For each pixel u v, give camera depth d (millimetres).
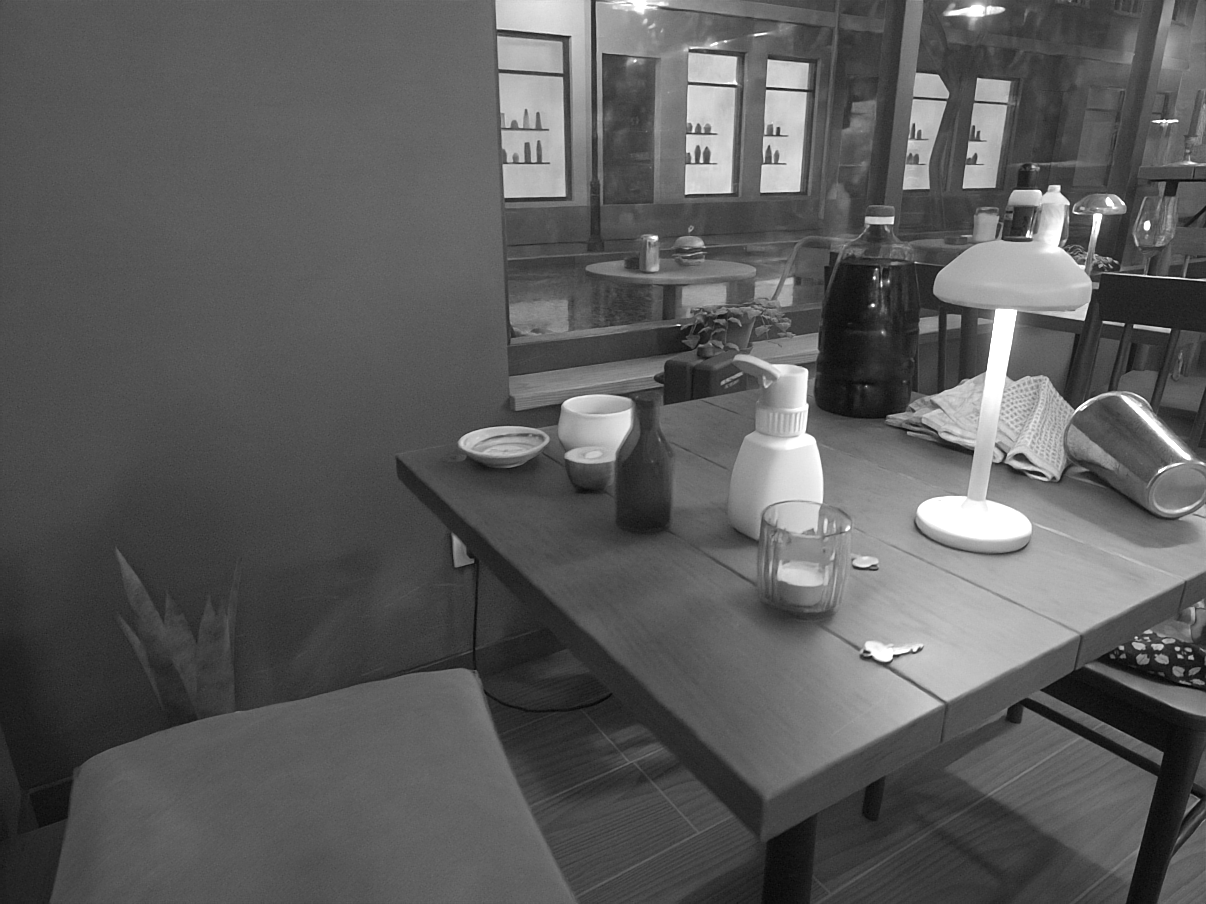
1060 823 1334
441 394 1503
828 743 428
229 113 1198
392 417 1465
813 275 3283
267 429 1355
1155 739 950
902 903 1189
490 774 666
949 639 522
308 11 1215
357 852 568
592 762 1476
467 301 1478
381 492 1494
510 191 13414
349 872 554
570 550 648
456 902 546
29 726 1289
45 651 1271
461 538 725
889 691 470
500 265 1493
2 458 1170
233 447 1334
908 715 450
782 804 399
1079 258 2388
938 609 558
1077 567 616
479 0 1341
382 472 1484
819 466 665
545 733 1553
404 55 1303
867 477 800
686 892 1209
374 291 1384
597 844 1296
